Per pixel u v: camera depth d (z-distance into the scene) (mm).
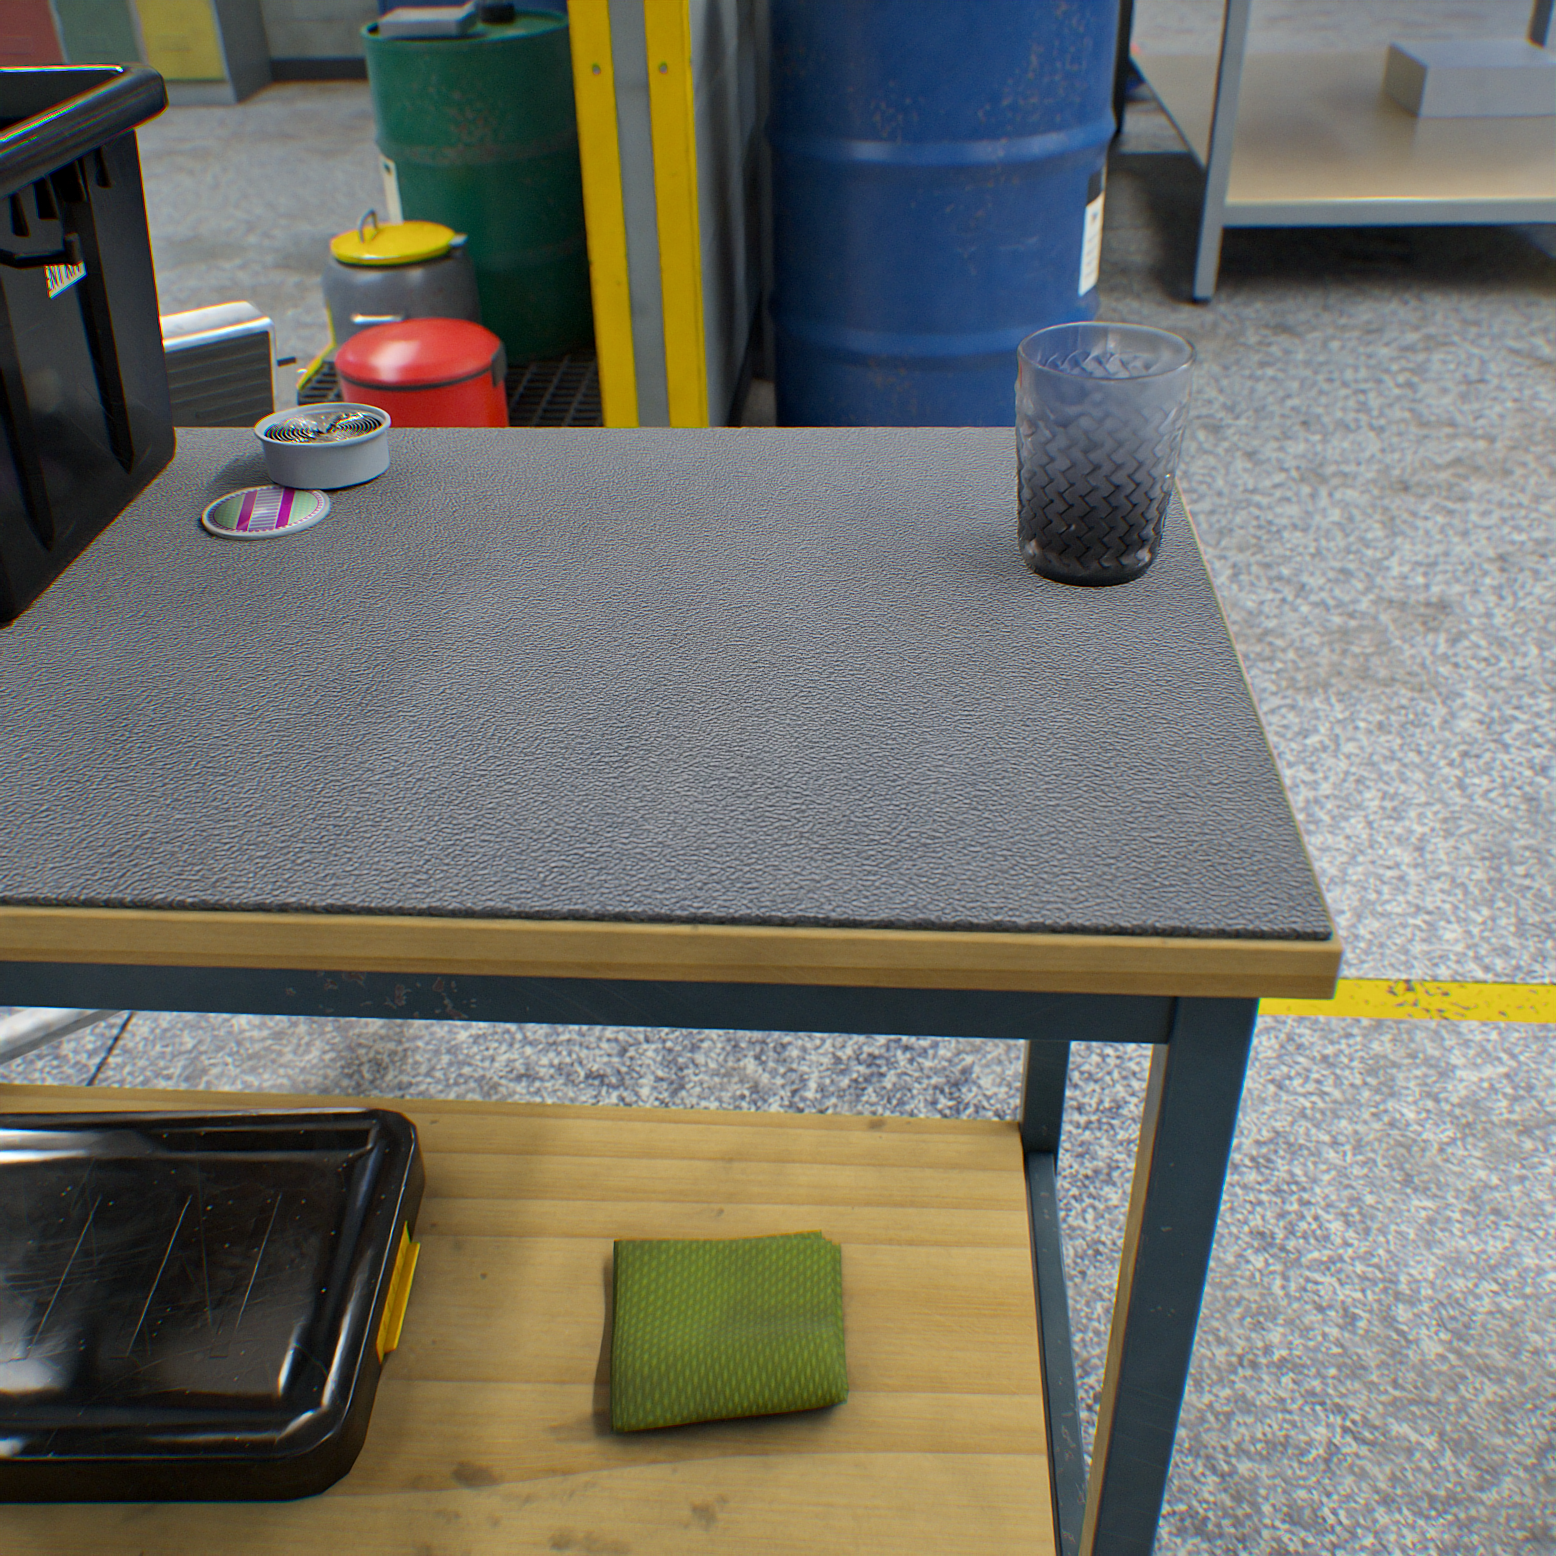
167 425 907
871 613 744
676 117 2245
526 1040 1670
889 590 763
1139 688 680
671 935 561
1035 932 553
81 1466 946
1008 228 2448
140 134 5590
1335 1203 1455
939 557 791
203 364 1201
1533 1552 1177
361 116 5729
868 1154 1182
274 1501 965
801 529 823
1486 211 3464
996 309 2514
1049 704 671
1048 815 604
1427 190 3512
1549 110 4083
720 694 687
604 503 859
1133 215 4288
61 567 798
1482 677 2223
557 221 2976
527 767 643
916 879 573
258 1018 1713
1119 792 615
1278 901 556
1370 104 4267
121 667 724
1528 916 1787
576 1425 1001
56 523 775
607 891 573
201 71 5904
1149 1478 738
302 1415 964
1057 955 552
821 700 680
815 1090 1596
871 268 2496
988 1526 937
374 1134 1158
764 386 3282
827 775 632
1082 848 586
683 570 788
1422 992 1687
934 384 2571
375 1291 1040
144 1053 1673
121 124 779
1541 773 2021
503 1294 1087
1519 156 3740
